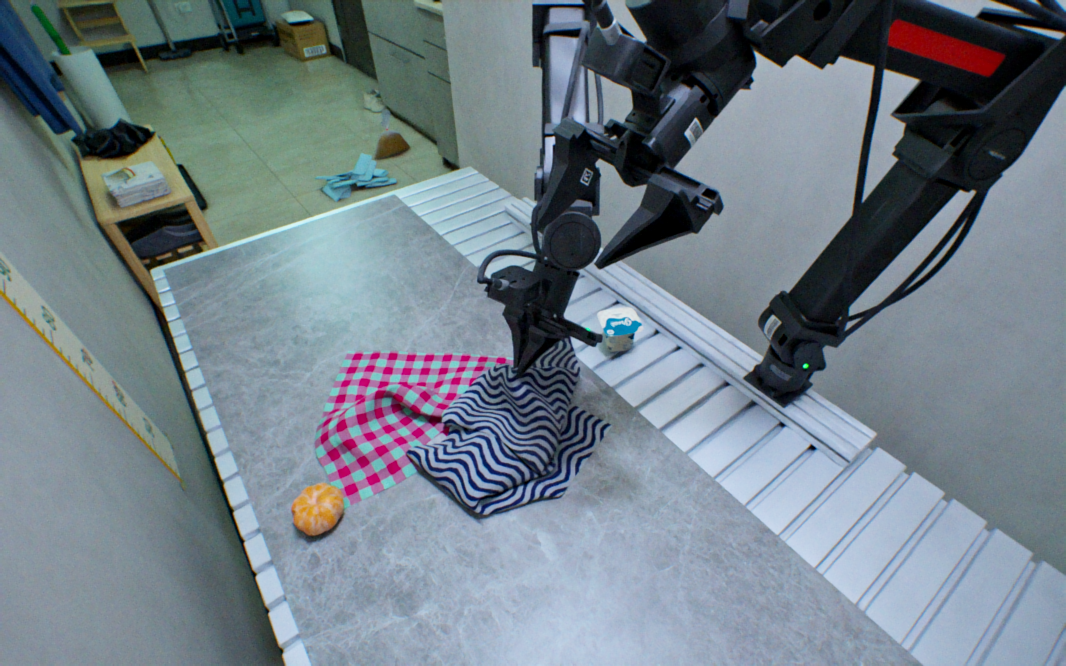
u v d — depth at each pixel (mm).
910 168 513
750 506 646
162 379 1395
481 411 685
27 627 409
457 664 511
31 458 547
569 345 824
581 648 521
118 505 695
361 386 765
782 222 1051
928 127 496
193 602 767
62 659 428
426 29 2423
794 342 628
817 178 956
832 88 869
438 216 1129
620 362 810
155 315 1863
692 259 1291
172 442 1143
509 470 628
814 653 518
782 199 1029
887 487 652
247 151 3097
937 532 609
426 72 2822
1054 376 799
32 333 723
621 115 1269
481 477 616
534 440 653
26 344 685
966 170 471
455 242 1055
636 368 801
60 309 893
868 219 549
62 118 1462
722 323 1305
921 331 928
